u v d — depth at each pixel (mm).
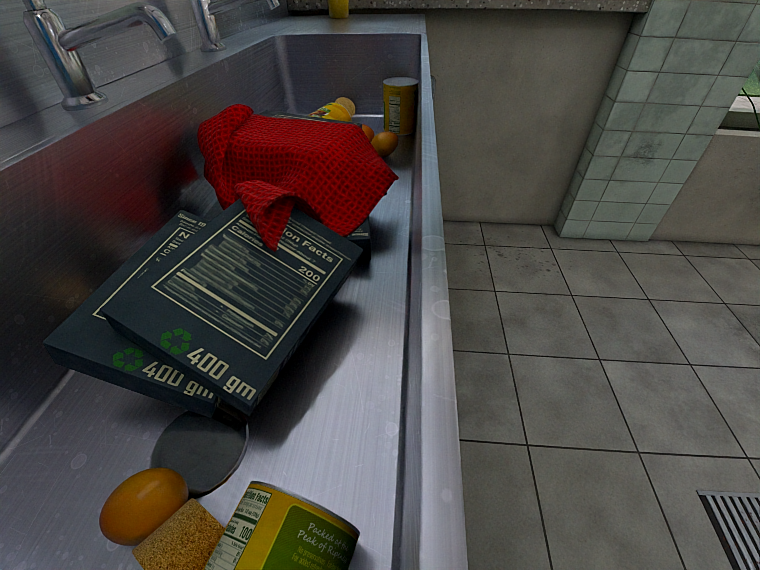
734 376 1043
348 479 256
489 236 1609
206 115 529
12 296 272
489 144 1425
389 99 714
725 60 1055
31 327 289
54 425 287
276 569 159
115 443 276
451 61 1231
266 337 277
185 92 475
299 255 331
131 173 391
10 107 340
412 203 543
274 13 981
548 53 1181
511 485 842
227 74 580
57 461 265
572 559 728
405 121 738
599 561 723
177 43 587
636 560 721
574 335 1178
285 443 276
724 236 1518
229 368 255
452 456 99
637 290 1332
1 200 260
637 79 1124
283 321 289
